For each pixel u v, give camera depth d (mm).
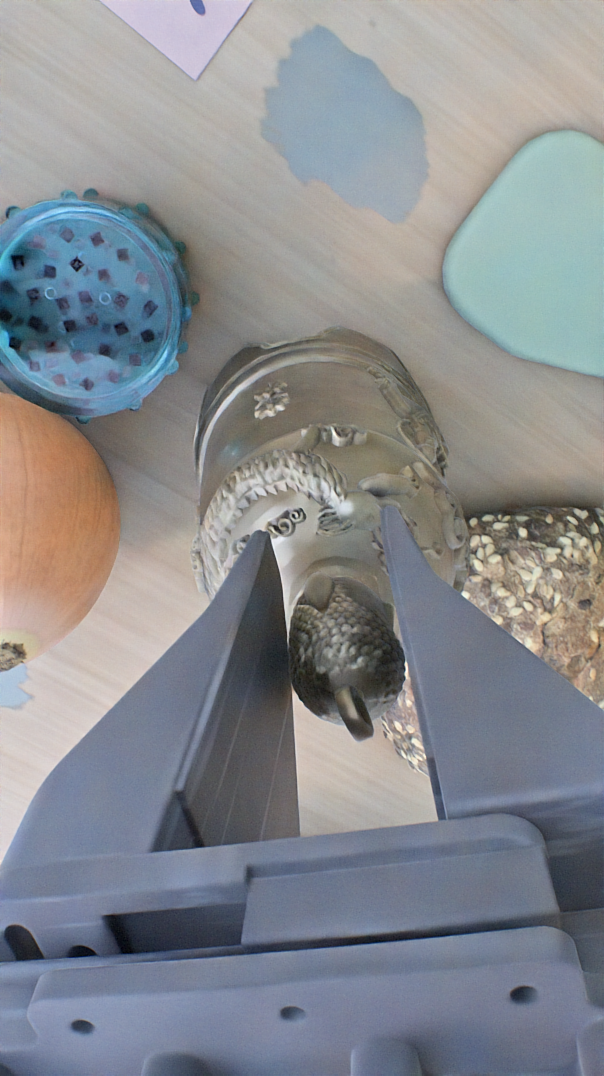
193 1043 74
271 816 128
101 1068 77
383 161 235
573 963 65
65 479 214
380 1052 70
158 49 222
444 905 74
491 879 75
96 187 237
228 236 243
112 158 234
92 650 298
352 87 227
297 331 254
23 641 212
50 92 227
